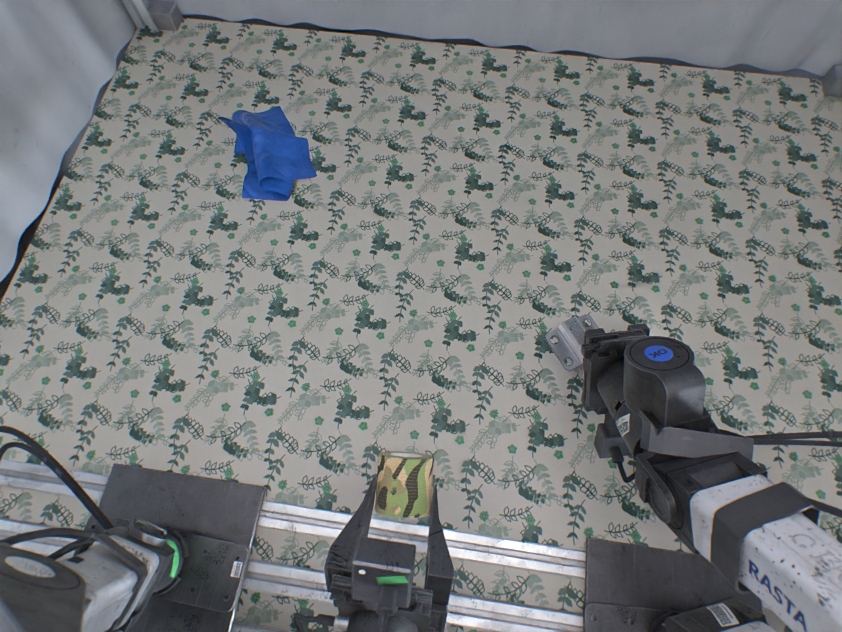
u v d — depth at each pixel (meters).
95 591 0.369
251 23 1.104
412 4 0.958
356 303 0.801
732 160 0.897
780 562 0.343
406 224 0.854
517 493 0.693
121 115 0.949
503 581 0.654
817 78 1.046
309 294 0.808
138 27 1.031
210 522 0.649
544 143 0.915
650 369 0.461
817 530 0.358
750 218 0.852
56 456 0.718
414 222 0.856
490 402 0.740
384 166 0.899
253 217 0.863
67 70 0.889
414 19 0.985
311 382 0.754
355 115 0.943
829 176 0.882
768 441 0.474
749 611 0.480
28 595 0.260
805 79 0.965
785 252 0.827
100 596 0.371
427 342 0.776
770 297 0.798
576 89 0.962
